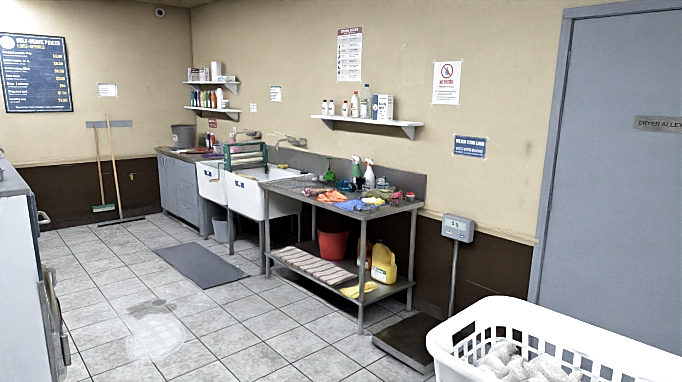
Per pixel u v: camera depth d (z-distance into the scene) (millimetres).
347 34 3574
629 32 2116
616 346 1104
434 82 2999
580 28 2275
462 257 3026
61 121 4993
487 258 2878
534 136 2532
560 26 2345
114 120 5356
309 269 3475
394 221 3467
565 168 2429
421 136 3149
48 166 4989
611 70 2196
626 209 2231
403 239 3421
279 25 4267
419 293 3373
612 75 2195
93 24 5028
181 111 5877
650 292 2201
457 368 982
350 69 3604
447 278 3149
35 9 4655
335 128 3850
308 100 4085
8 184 1405
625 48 2138
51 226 5114
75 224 5276
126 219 5464
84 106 5117
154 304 3421
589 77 2275
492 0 2610
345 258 3777
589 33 2247
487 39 2667
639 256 2216
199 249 4587
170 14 5562
